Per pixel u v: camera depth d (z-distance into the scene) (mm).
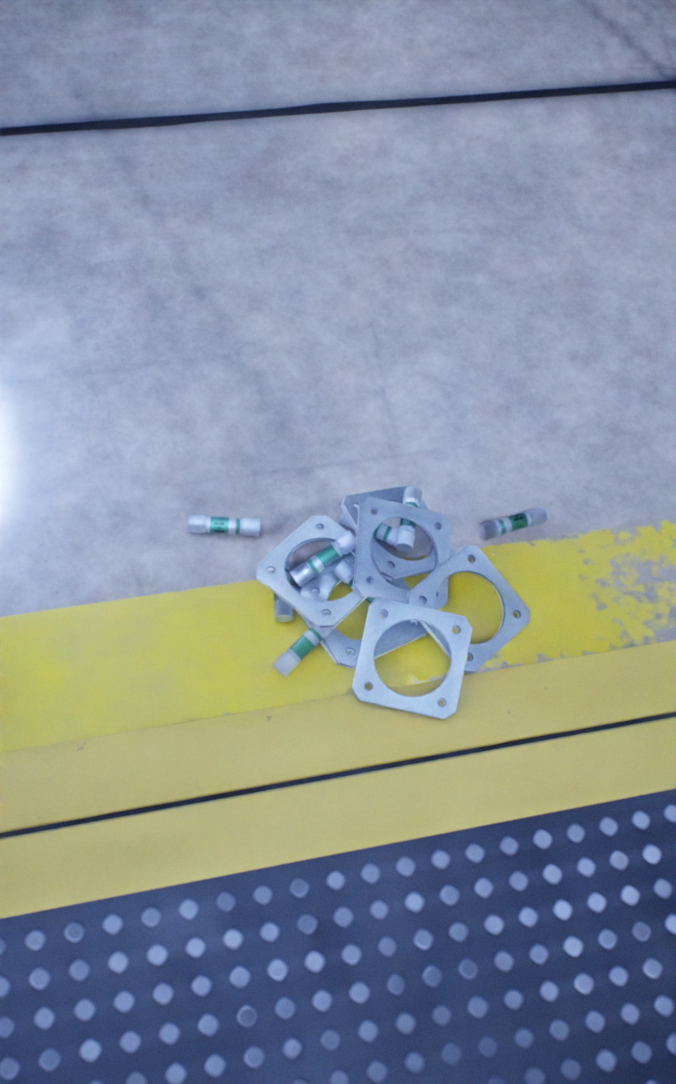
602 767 942
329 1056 830
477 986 861
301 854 886
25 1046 811
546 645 986
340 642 958
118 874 865
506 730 948
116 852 871
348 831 897
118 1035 820
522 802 922
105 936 846
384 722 940
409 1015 848
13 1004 821
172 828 883
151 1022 826
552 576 1014
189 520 982
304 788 907
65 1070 808
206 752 913
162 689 932
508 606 988
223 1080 816
